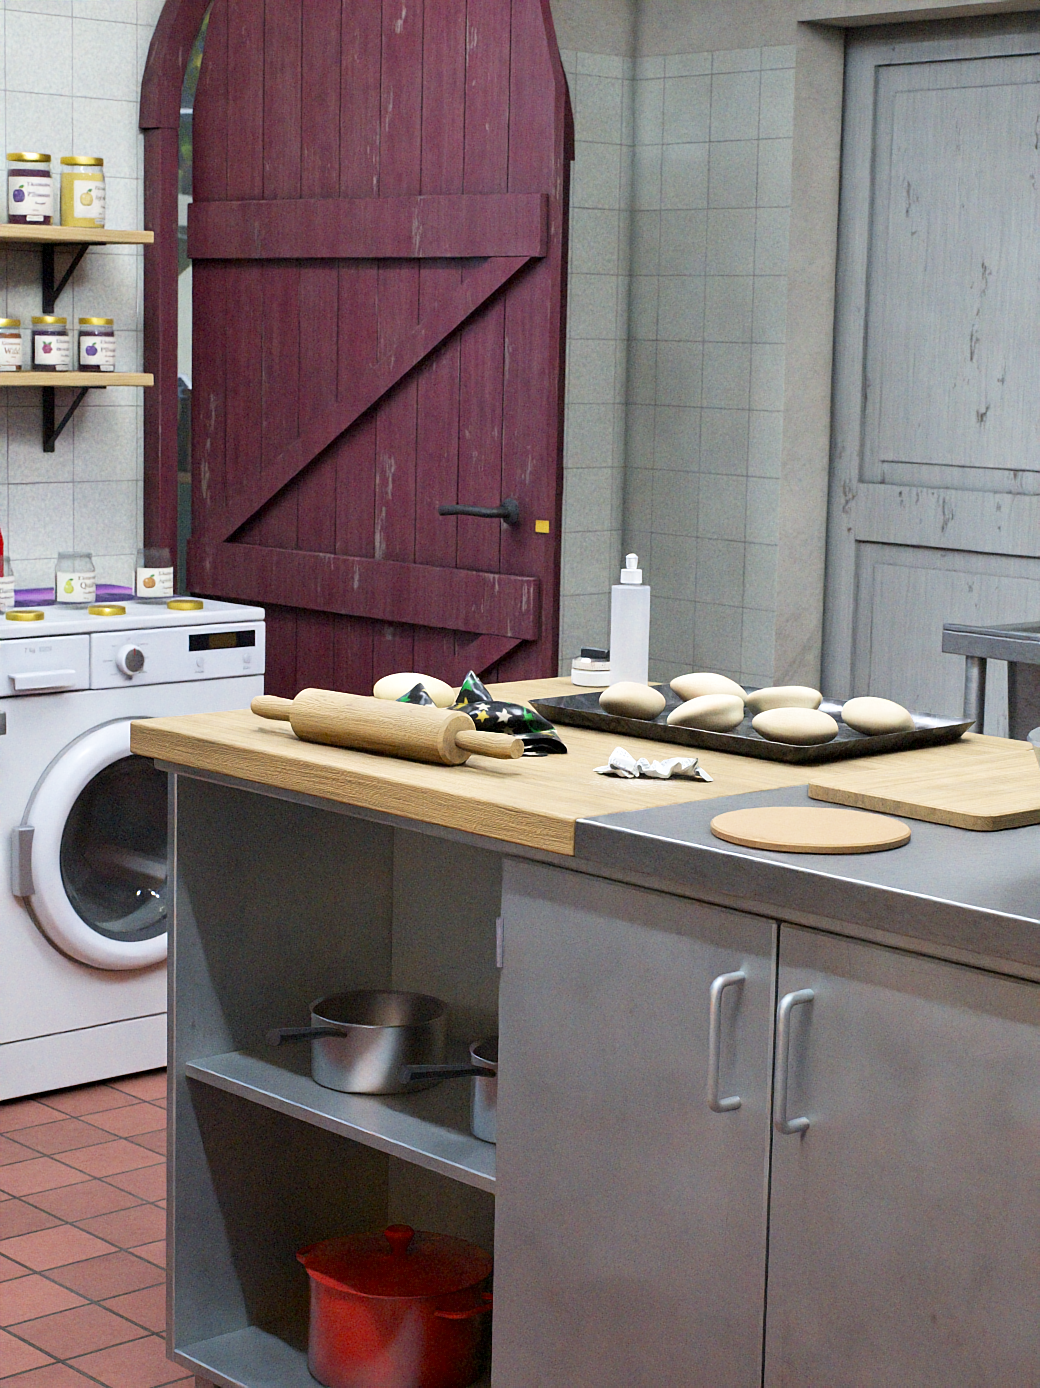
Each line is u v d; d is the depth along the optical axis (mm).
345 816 3306
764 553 5913
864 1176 2334
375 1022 3204
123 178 5193
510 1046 2676
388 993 3199
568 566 6141
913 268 5772
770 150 5806
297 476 5053
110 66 5143
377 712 2884
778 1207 2415
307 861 3273
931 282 5738
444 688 3180
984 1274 2241
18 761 4508
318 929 3298
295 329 5034
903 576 5860
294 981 3282
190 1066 3172
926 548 5813
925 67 5712
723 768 2860
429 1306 3066
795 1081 2386
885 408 5861
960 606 5748
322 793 2844
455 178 4681
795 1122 2369
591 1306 2616
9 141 5012
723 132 5905
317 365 4996
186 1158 3200
